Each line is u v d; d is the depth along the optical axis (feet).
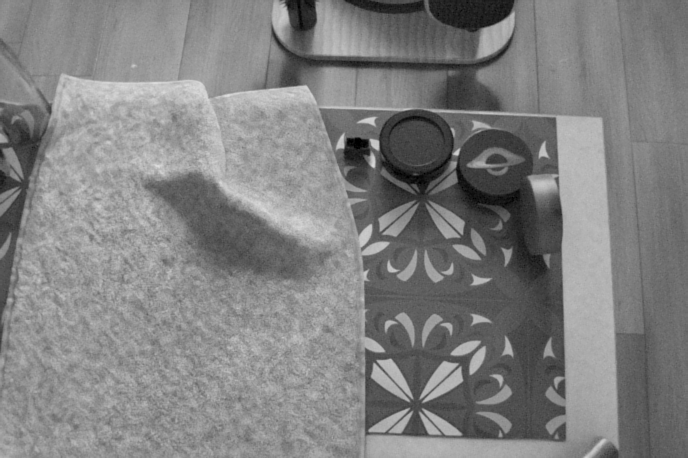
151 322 2.724
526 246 2.789
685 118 5.642
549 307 2.713
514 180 2.783
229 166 2.911
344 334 2.690
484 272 2.762
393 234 2.819
